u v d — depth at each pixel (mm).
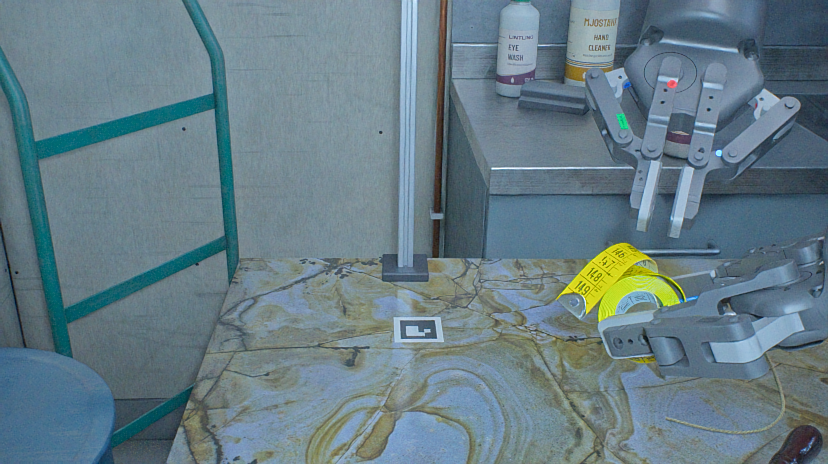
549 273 1095
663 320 382
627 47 1656
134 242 1783
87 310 1355
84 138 1271
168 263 1479
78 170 1709
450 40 1649
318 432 782
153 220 1765
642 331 406
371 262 1115
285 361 891
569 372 883
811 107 1626
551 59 1656
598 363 900
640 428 797
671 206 1228
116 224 1764
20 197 1725
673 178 1197
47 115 1658
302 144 1717
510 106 1480
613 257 463
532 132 1340
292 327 956
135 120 1342
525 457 755
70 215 1748
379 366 886
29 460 921
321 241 1811
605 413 818
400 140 1007
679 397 845
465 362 897
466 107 1468
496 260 1128
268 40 1626
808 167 1204
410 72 977
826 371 893
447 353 912
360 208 1785
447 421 801
